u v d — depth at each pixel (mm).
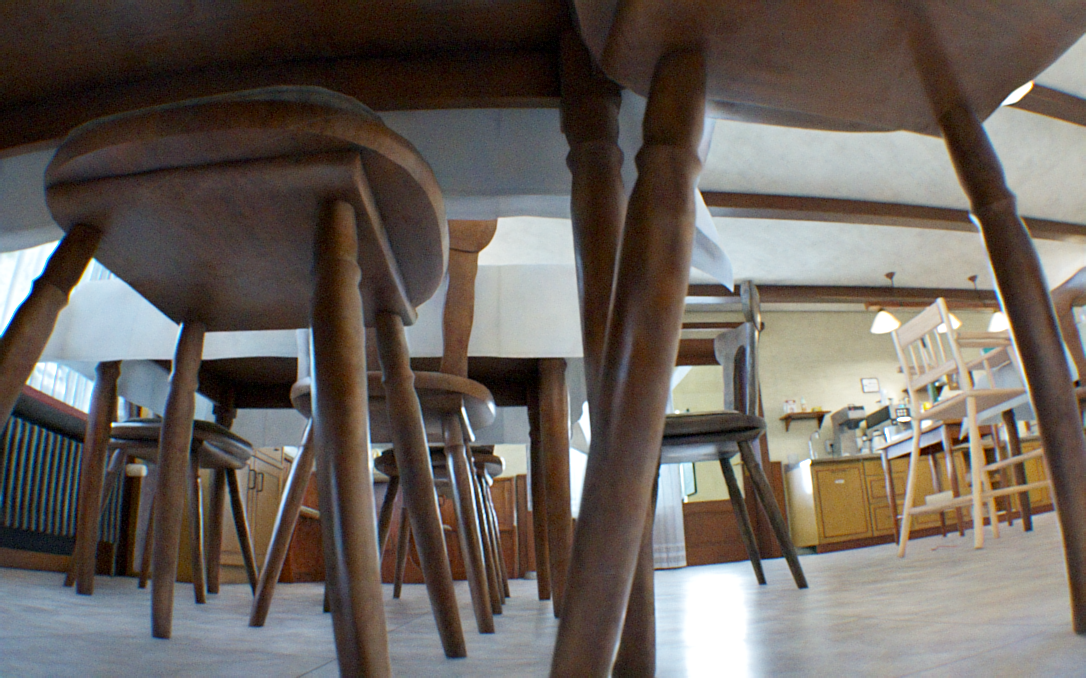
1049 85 3099
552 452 1268
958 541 2742
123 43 632
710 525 6097
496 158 796
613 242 609
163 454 660
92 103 684
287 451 4626
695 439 1552
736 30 329
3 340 389
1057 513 354
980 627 464
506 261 5403
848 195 4498
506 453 5963
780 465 6063
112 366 1272
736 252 5382
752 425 1534
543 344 1274
